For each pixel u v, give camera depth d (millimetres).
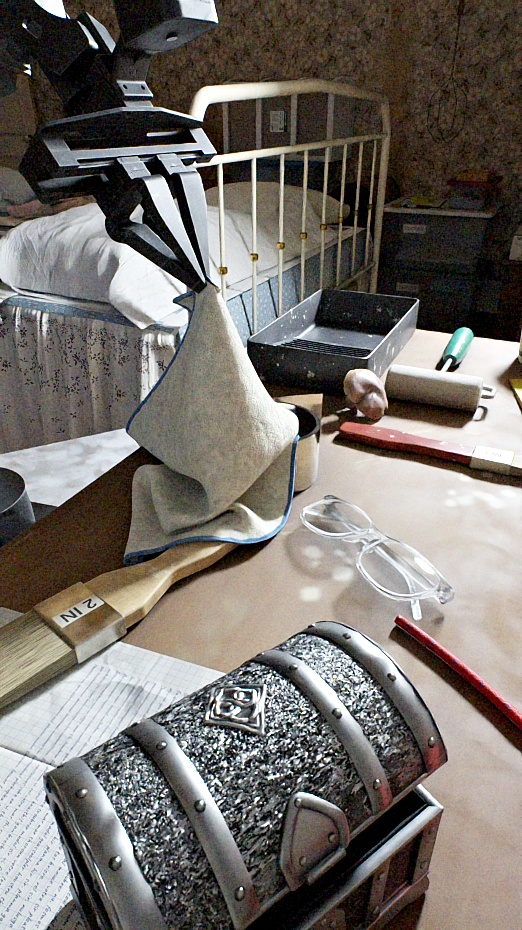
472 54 3286
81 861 210
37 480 851
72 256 1610
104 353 1566
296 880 191
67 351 1596
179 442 479
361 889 229
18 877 273
